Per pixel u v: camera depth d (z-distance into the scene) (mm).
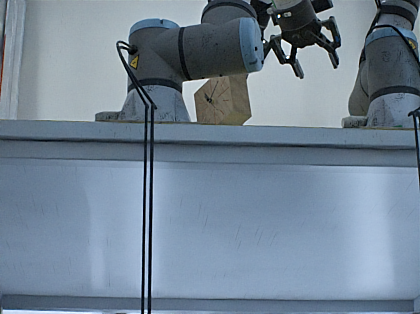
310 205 1783
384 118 1629
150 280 1384
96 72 2653
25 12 2705
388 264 2128
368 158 1539
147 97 1526
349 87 2680
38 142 1511
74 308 2348
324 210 1808
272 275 2196
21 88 2617
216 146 1529
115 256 2062
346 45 2728
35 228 1897
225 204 1776
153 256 2062
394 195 1739
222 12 1641
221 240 1965
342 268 2151
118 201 1760
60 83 2630
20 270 2160
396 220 1863
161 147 1522
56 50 2661
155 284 2260
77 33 2698
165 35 1641
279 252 2040
